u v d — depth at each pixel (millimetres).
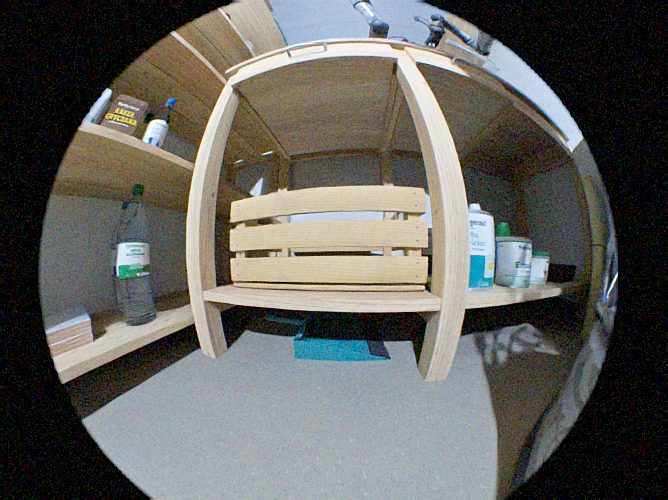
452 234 203
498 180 566
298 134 520
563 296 257
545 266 206
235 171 780
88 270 136
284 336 445
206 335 292
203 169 254
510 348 235
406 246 257
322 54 167
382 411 185
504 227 360
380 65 186
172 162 203
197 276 278
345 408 198
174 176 257
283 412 186
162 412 110
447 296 213
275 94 295
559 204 231
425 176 656
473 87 142
